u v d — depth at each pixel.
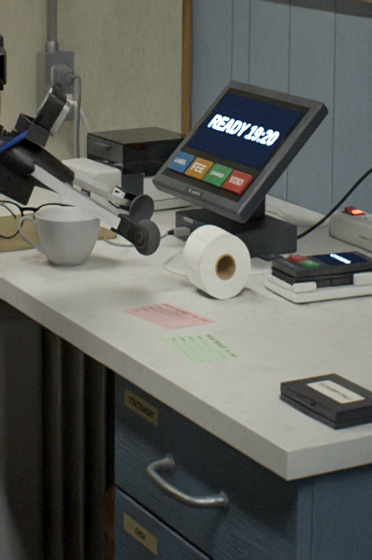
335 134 2.647
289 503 1.639
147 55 3.012
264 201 2.449
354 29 2.584
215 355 1.904
